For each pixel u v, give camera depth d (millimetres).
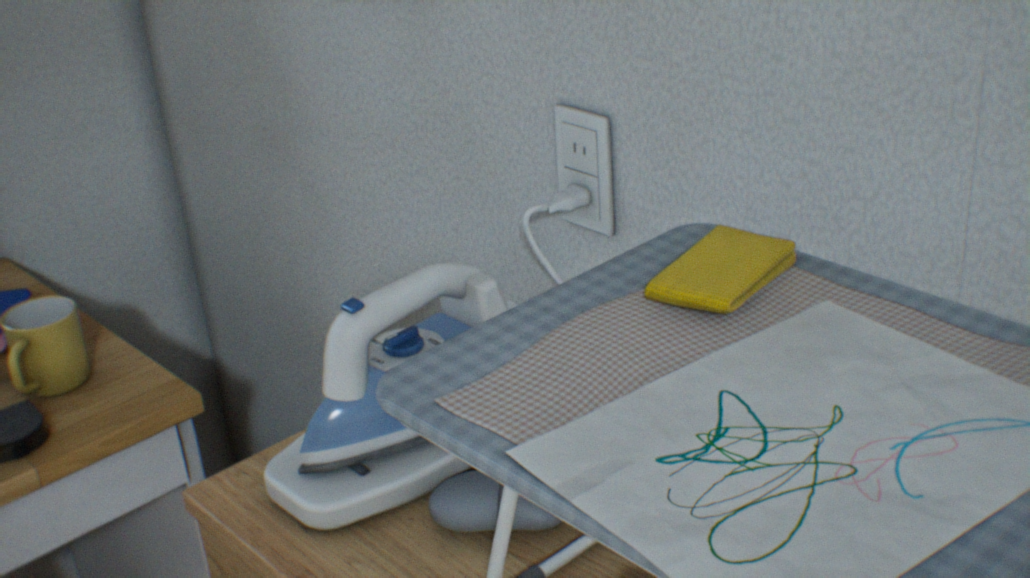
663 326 845
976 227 890
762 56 977
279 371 1865
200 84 1717
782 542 633
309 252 1657
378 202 1482
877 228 955
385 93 1387
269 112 1600
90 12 1725
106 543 1765
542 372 801
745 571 615
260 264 1781
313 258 1655
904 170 918
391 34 1338
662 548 634
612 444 722
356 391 1003
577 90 1151
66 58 1721
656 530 647
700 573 618
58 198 1774
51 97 1723
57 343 1352
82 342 1388
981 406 731
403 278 1031
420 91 1336
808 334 820
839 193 969
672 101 1066
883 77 902
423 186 1398
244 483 1067
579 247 1231
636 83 1091
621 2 1069
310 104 1517
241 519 1022
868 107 921
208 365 2038
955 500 653
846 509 654
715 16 998
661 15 1040
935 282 933
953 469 678
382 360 1034
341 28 1406
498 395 780
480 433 744
